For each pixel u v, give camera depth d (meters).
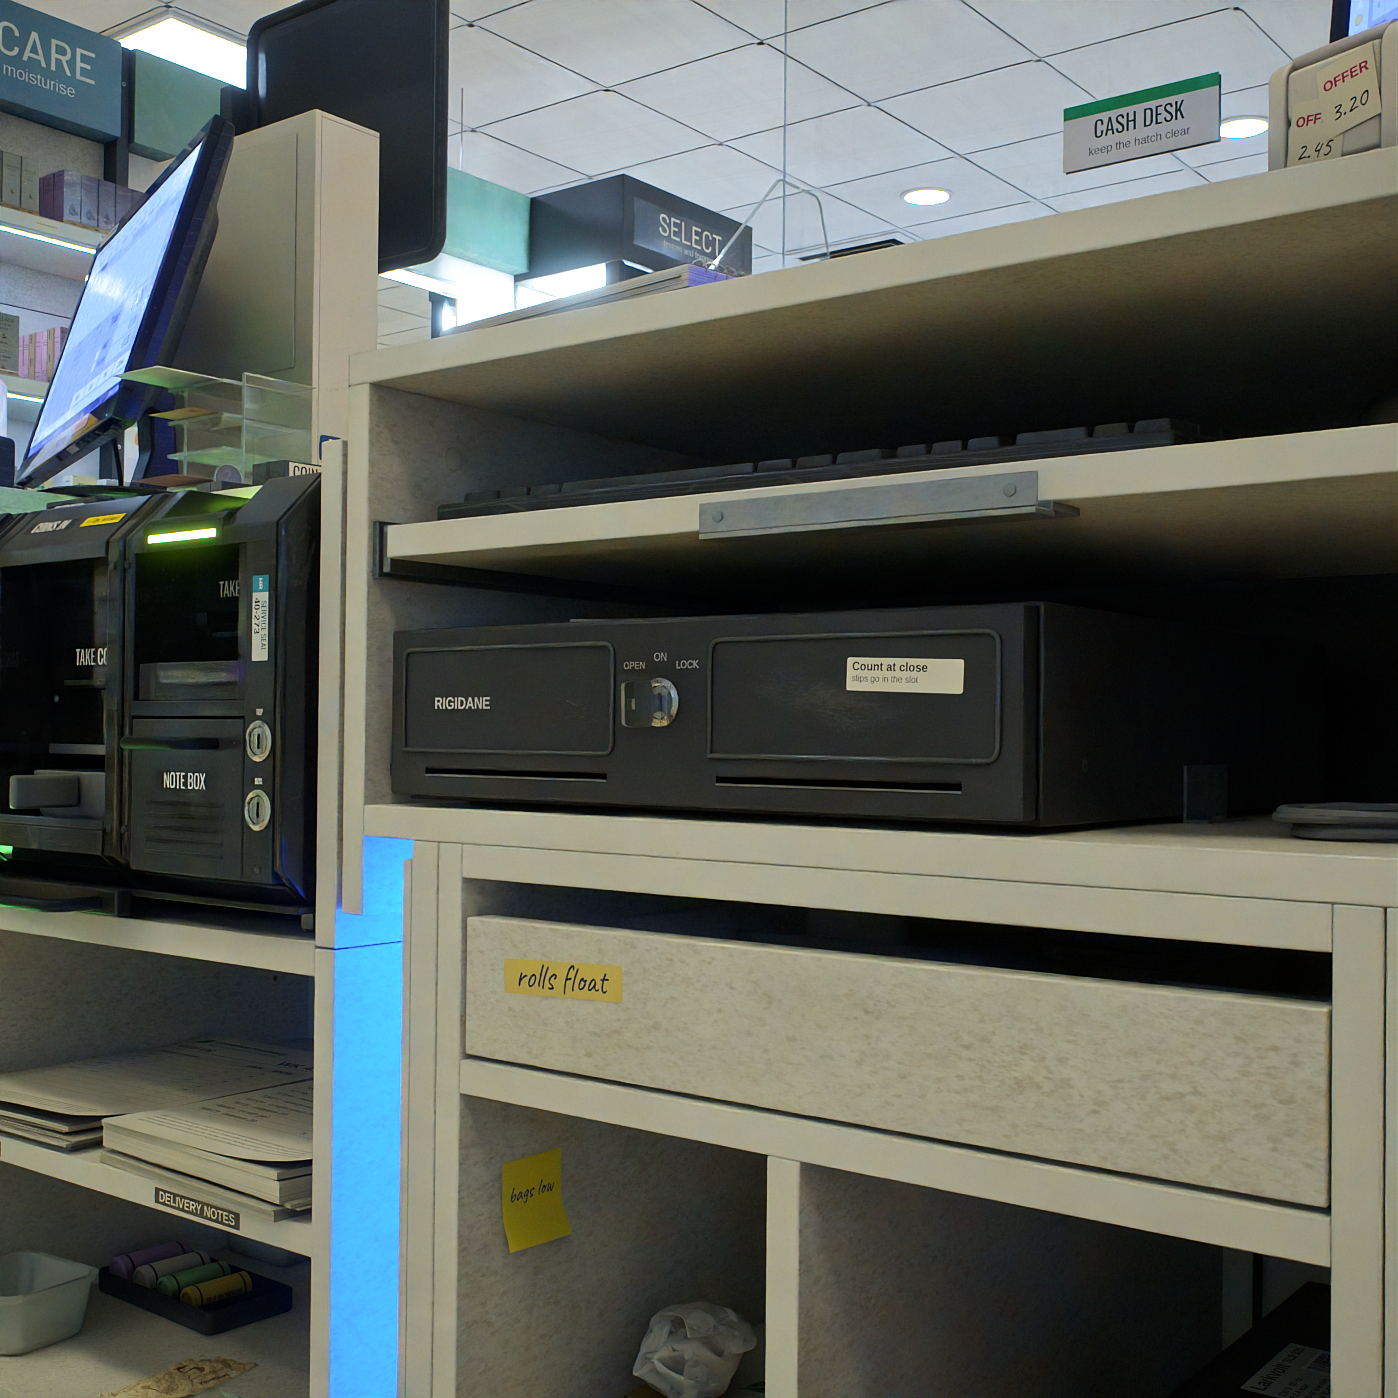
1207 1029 0.669
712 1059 0.822
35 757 1.218
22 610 1.210
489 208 4.288
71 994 1.452
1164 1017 0.680
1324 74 0.673
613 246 4.232
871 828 0.785
